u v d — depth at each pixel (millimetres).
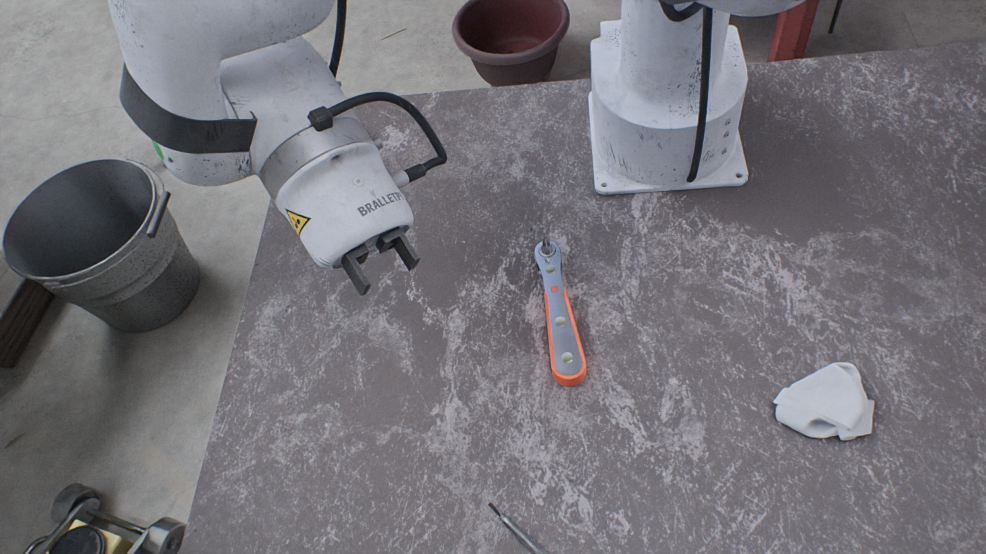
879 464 479
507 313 582
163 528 1286
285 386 573
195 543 512
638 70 564
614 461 503
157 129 418
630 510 483
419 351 574
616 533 476
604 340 557
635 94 585
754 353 534
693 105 576
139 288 1489
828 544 456
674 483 489
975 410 490
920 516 458
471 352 567
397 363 570
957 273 548
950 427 486
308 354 586
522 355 559
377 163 482
